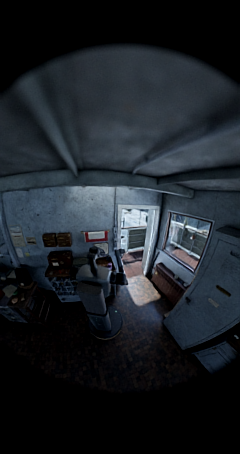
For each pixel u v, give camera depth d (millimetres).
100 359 439
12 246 978
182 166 455
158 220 1962
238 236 416
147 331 879
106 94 90
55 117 118
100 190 1406
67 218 1318
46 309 978
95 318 622
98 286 592
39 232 1174
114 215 1588
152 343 670
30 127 120
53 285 1116
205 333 370
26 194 965
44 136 180
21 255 1079
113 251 1713
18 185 442
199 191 1063
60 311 1047
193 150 262
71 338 646
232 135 108
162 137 235
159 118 151
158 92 78
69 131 187
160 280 1698
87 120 163
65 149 257
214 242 572
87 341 663
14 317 457
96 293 525
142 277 2270
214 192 849
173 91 69
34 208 1069
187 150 276
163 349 553
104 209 1503
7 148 149
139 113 144
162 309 1278
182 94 69
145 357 477
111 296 1583
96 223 1510
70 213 1319
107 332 754
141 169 641
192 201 1200
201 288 608
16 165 295
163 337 738
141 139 266
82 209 1376
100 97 96
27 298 616
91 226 1491
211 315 413
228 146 154
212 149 209
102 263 1556
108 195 1471
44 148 249
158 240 2049
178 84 52
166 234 1817
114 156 433
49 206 1166
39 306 972
